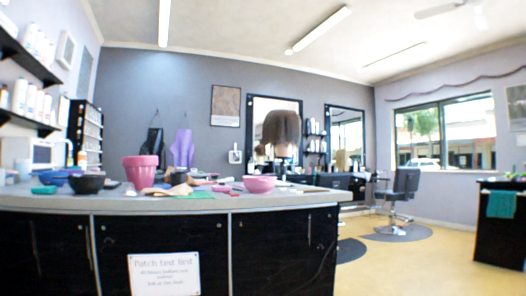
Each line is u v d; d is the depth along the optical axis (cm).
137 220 65.5
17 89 100.0
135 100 318.1
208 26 284.6
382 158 469.9
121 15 240.4
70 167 157.8
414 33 271.1
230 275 75.5
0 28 70.6
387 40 300.0
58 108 187.4
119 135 308.8
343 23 270.5
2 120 93.0
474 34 241.4
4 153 100.3
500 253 169.6
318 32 286.2
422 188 380.8
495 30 218.6
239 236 77.1
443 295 146.5
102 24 252.3
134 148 316.4
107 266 61.1
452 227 320.4
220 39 320.6
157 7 235.0
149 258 66.1
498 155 261.3
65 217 57.2
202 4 237.3
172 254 68.8
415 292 159.2
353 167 457.0
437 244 261.0
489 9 184.9
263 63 394.3
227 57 370.3
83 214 59.5
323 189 103.2
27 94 112.0
